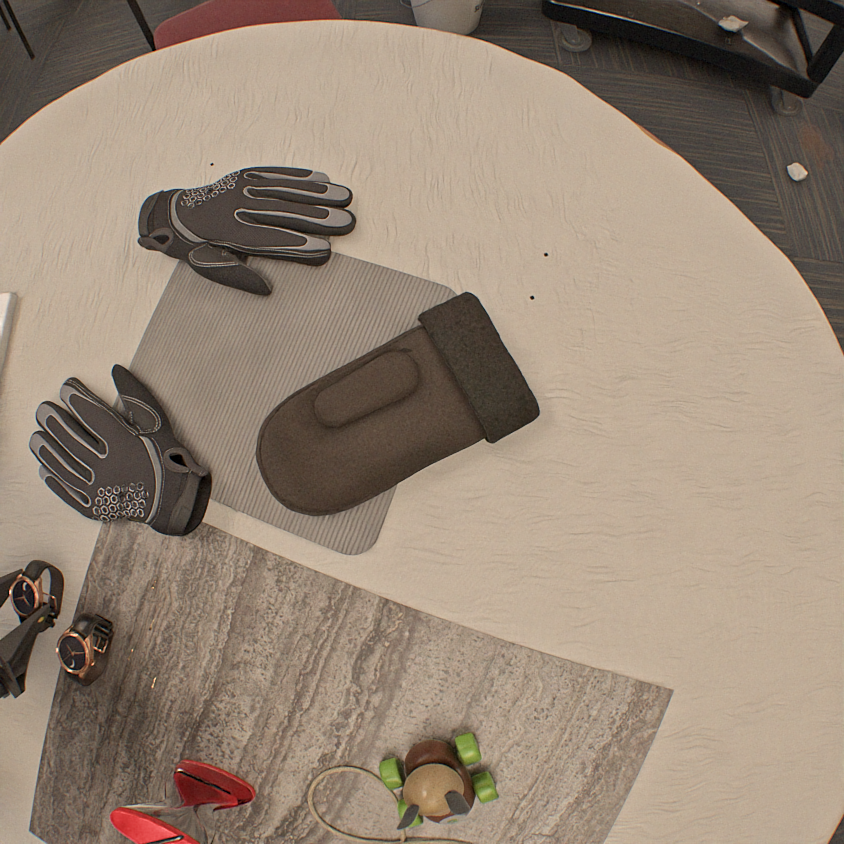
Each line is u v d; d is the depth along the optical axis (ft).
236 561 1.818
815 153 4.712
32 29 5.739
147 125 2.200
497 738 1.668
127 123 2.212
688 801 1.579
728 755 1.602
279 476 1.763
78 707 1.733
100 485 1.779
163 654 1.765
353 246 2.016
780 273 1.884
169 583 1.812
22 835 1.623
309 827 1.628
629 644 1.711
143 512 1.757
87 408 1.850
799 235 4.533
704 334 1.893
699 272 1.939
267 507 1.840
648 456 1.824
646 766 1.620
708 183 1.998
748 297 1.910
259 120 2.159
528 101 2.096
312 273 1.989
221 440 1.890
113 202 2.126
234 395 1.918
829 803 1.468
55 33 5.644
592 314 1.926
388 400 1.783
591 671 1.695
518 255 1.980
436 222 2.019
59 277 2.073
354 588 1.785
